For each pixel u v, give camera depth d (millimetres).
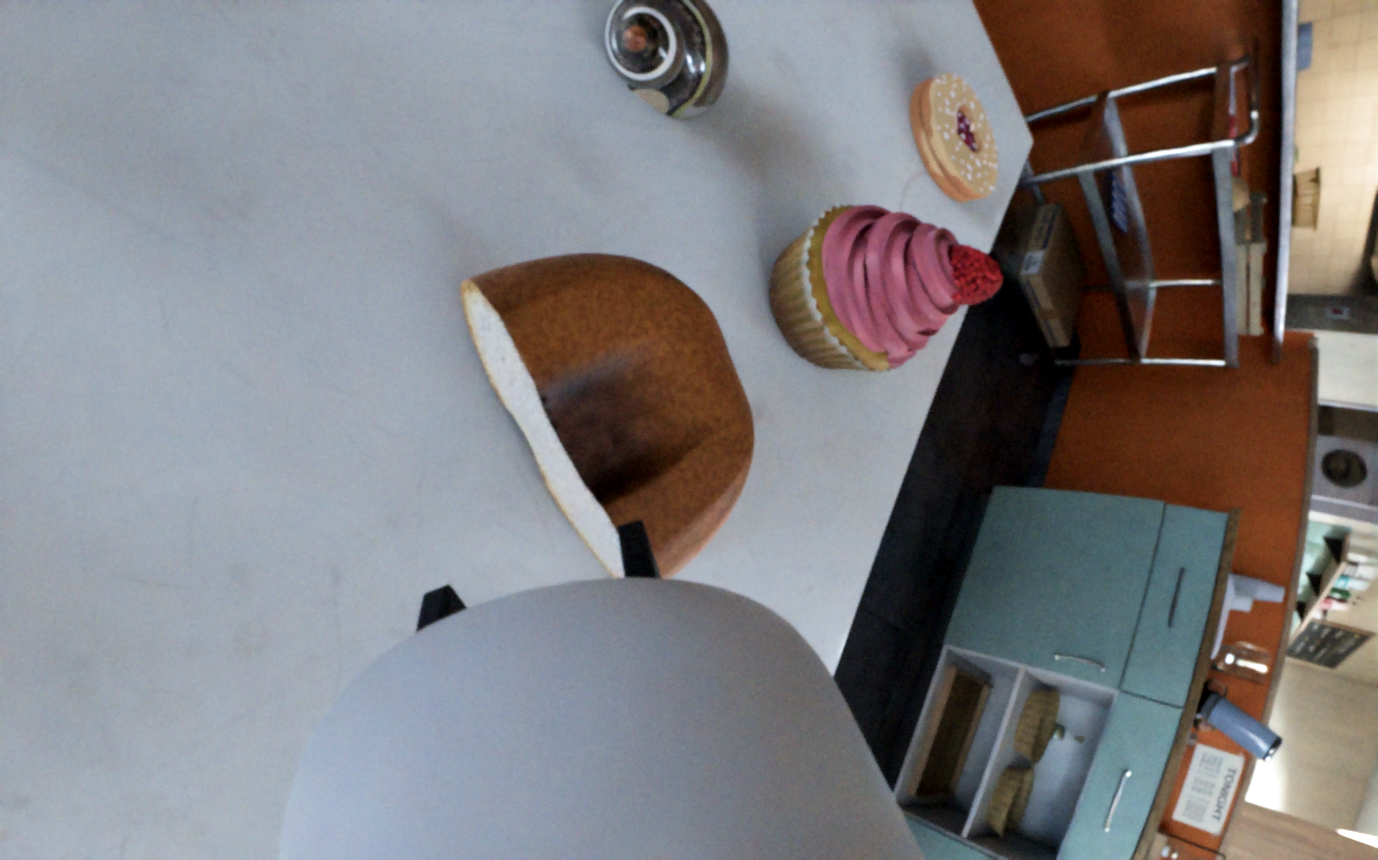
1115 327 1735
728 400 110
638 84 78
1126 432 1764
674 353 95
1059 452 1929
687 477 109
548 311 72
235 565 62
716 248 126
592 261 76
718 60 81
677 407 102
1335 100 1699
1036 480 1967
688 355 98
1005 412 1699
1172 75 663
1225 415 1527
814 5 101
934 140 160
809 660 54
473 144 65
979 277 124
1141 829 1158
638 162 96
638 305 84
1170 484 1637
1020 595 1471
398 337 74
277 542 69
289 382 60
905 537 1447
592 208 94
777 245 142
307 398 64
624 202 99
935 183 184
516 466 109
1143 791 1174
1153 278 1361
